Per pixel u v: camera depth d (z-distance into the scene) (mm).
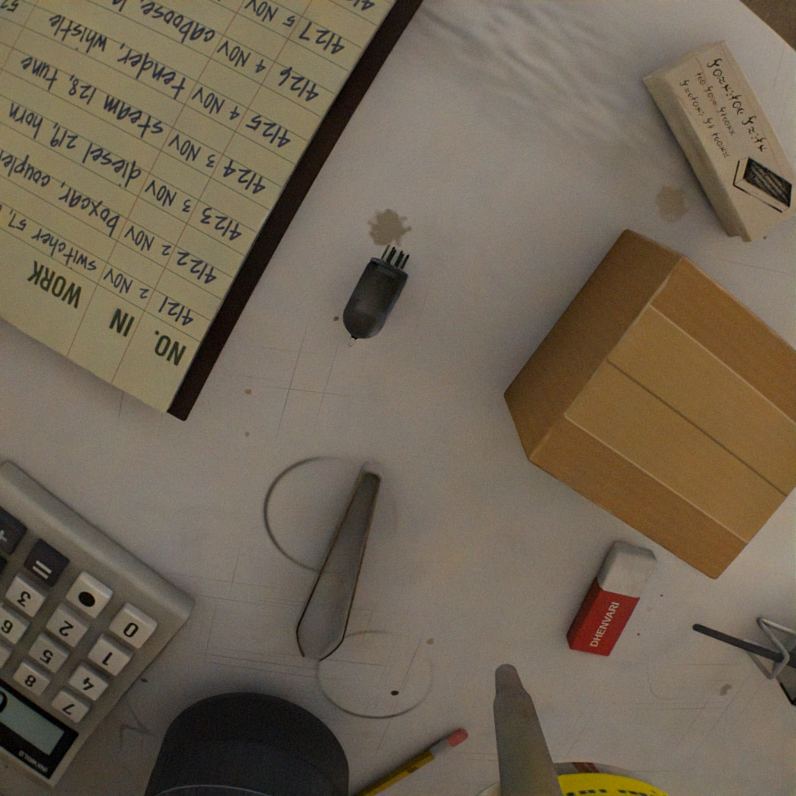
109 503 349
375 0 263
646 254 266
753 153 265
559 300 314
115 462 342
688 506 269
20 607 343
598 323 272
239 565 360
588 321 282
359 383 328
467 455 339
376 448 338
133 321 306
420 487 345
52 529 333
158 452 340
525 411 290
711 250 306
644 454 262
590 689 387
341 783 343
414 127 291
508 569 359
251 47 269
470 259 309
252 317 318
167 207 290
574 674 383
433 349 322
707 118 261
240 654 379
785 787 427
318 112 278
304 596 366
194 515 351
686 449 261
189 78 272
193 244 295
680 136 280
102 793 426
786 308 314
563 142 292
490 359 324
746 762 414
